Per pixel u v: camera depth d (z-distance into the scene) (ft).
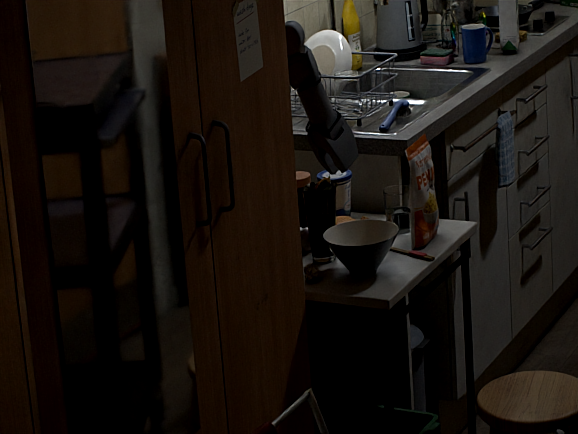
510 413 12.084
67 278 9.171
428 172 12.667
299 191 13.275
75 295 9.250
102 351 9.523
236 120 10.816
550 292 17.236
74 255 9.221
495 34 16.719
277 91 11.303
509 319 16.126
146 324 9.936
